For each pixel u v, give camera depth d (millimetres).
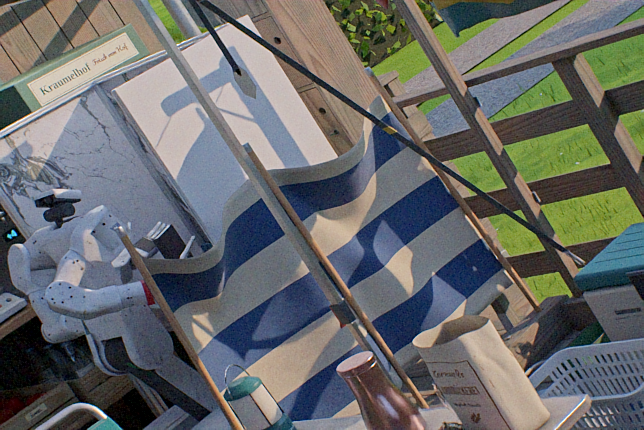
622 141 4828
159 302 4262
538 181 5200
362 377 3050
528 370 5011
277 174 4658
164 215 5667
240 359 4516
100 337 4918
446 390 2862
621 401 4002
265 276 4626
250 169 4078
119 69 5445
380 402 3058
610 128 4805
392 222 5005
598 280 4447
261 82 4927
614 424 4082
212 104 4042
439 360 2828
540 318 5143
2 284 5745
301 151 4972
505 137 5179
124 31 5840
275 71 4976
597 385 4459
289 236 4134
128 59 5825
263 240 4624
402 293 4865
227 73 4845
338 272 4743
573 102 4922
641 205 4898
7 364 5955
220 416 4905
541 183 5197
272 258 4630
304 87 5160
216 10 4069
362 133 4794
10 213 5247
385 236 4980
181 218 5706
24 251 4954
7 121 5641
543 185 5197
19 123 5339
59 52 6396
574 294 5158
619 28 4610
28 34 6320
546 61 4780
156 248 5352
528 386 2827
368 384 3053
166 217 5671
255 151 4848
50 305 4574
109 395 5522
